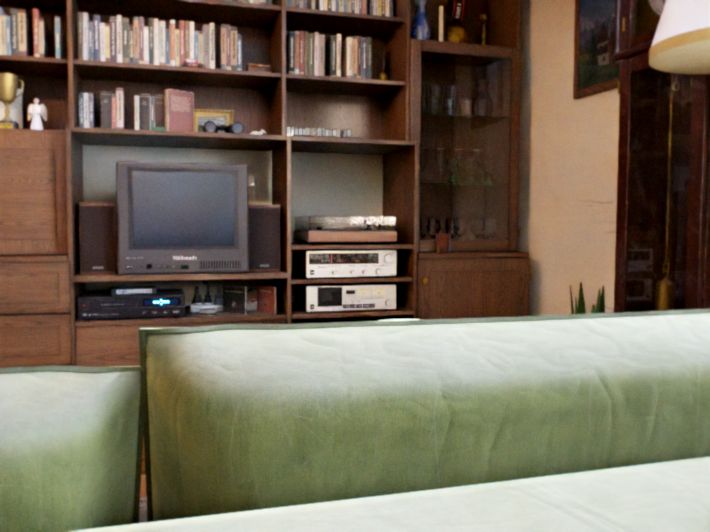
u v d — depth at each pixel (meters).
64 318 2.719
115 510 0.378
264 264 3.018
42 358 2.705
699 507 0.324
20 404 0.350
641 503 0.328
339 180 3.507
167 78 3.099
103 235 2.818
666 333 0.463
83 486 0.342
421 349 0.408
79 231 2.791
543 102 3.348
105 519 0.368
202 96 3.274
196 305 3.069
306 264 3.046
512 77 3.354
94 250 2.810
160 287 3.284
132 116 3.188
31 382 0.365
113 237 2.832
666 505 0.326
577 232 3.093
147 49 2.971
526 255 3.312
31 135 2.751
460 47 3.265
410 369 0.389
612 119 2.844
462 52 3.269
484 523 0.306
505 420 0.392
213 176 2.850
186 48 3.018
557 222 3.246
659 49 1.679
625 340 0.448
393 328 0.423
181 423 0.365
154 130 2.792
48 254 2.872
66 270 2.710
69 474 0.338
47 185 2.777
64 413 0.351
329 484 0.368
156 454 0.393
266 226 3.009
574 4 3.088
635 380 0.419
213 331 0.394
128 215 2.764
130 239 2.772
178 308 2.884
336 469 0.367
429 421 0.377
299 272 3.197
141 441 0.396
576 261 3.103
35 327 2.687
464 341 0.422
